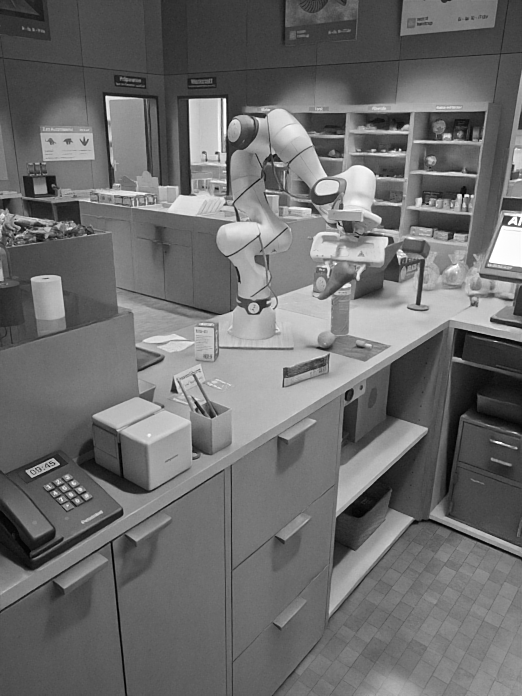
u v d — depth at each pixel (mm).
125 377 1288
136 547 1118
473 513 2478
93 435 1215
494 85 6405
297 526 1582
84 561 1014
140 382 1545
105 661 1125
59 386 1155
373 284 2607
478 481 2422
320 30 7453
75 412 1201
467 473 2444
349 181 1589
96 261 4350
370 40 7123
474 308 2395
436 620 2075
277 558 1587
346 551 2348
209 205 5474
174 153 9684
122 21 8546
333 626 2044
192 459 1265
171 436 1154
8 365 1056
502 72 6321
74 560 1000
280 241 1892
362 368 1770
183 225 5401
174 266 5630
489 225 6846
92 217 6224
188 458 1213
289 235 1903
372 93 7291
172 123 9528
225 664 1497
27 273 3930
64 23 7860
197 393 1586
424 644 1977
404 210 6980
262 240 1869
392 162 7360
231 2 8203
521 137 11562
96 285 4401
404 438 2304
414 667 1892
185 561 1255
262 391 1604
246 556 1454
